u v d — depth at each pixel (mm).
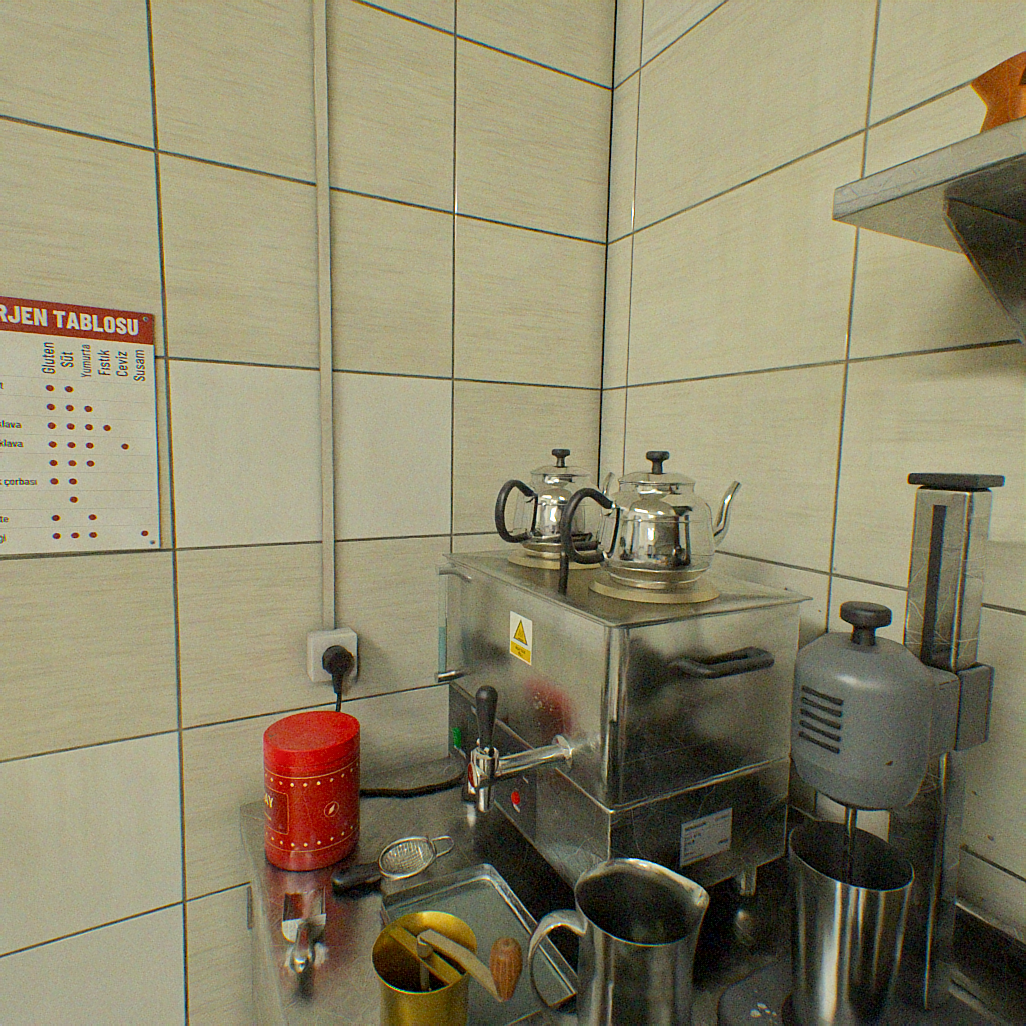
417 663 1047
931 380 670
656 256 1024
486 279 1034
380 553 998
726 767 667
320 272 906
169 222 823
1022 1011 592
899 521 702
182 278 836
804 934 507
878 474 721
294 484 927
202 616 888
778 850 726
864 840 544
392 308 968
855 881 548
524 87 1031
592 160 1103
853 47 734
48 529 795
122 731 858
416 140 959
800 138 794
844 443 755
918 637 543
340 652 915
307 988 615
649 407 1050
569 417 1135
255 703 934
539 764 634
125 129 793
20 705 804
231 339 870
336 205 915
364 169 928
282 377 905
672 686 619
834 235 758
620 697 592
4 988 829
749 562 882
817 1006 504
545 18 1036
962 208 483
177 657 881
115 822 867
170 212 823
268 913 710
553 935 684
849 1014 491
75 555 815
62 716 825
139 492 835
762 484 858
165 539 858
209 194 841
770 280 837
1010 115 474
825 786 482
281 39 862
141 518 839
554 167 1070
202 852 922
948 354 655
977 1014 553
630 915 574
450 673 908
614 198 1112
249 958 970
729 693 658
